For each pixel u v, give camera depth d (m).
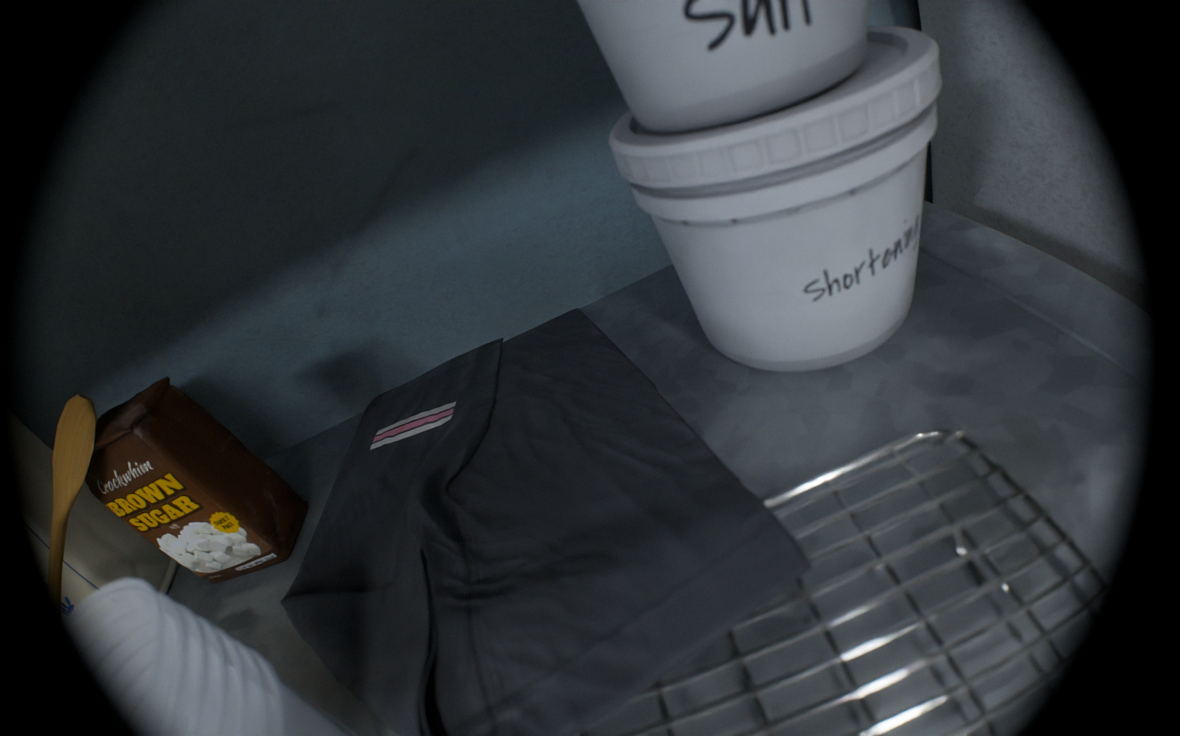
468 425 0.360
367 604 0.271
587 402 0.342
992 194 0.411
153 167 0.374
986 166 0.403
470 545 0.284
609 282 0.517
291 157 0.397
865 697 0.161
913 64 0.184
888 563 0.178
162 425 0.284
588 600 0.212
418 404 0.429
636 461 0.285
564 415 0.341
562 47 0.393
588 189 0.461
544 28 0.383
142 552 0.359
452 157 0.424
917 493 0.208
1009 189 0.389
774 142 0.192
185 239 0.411
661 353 0.354
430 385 0.444
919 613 0.161
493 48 0.384
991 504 0.190
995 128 0.373
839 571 0.198
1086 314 0.232
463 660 0.211
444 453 0.330
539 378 0.387
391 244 0.453
